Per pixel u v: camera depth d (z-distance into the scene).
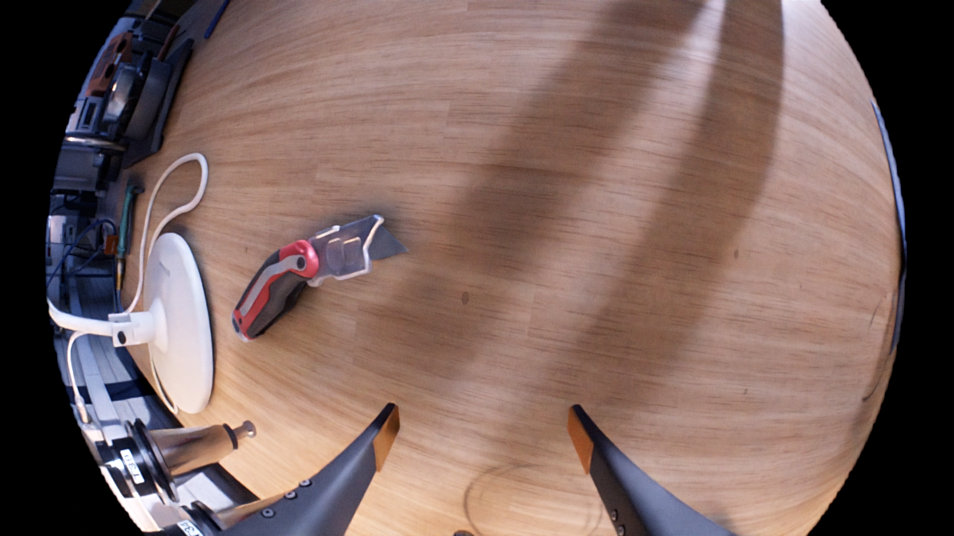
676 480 0.144
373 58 0.205
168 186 0.304
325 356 0.212
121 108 0.240
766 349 0.132
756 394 0.132
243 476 0.256
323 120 0.216
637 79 0.155
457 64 0.186
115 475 0.063
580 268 0.165
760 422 0.130
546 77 0.170
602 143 0.161
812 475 0.105
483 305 0.179
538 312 0.171
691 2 0.141
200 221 0.268
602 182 0.162
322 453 0.215
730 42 0.135
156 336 0.246
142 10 0.893
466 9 0.185
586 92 0.163
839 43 0.084
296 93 0.227
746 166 0.137
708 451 0.139
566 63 0.166
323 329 0.212
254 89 0.247
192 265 0.255
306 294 0.217
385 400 0.197
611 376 0.159
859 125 0.097
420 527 0.191
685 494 0.141
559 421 0.166
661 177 0.152
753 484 0.126
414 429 0.191
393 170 0.197
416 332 0.191
